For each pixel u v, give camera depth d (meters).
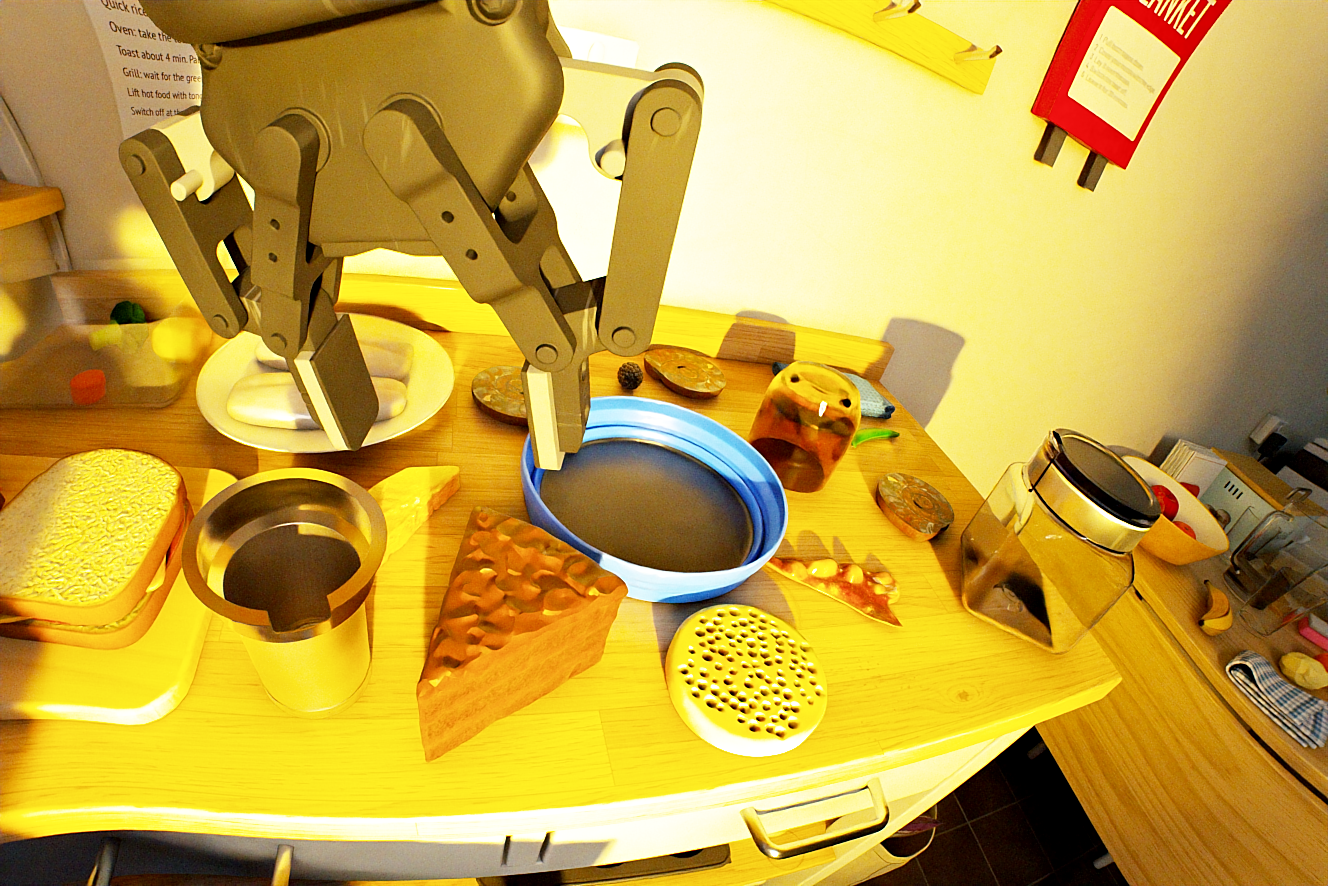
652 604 0.348
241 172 0.105
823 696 0.302
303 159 0.097
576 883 0.529
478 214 0.107
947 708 0.334
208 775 0.202
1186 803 0.624
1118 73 0.470
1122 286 0.717
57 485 0.231
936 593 0.417
